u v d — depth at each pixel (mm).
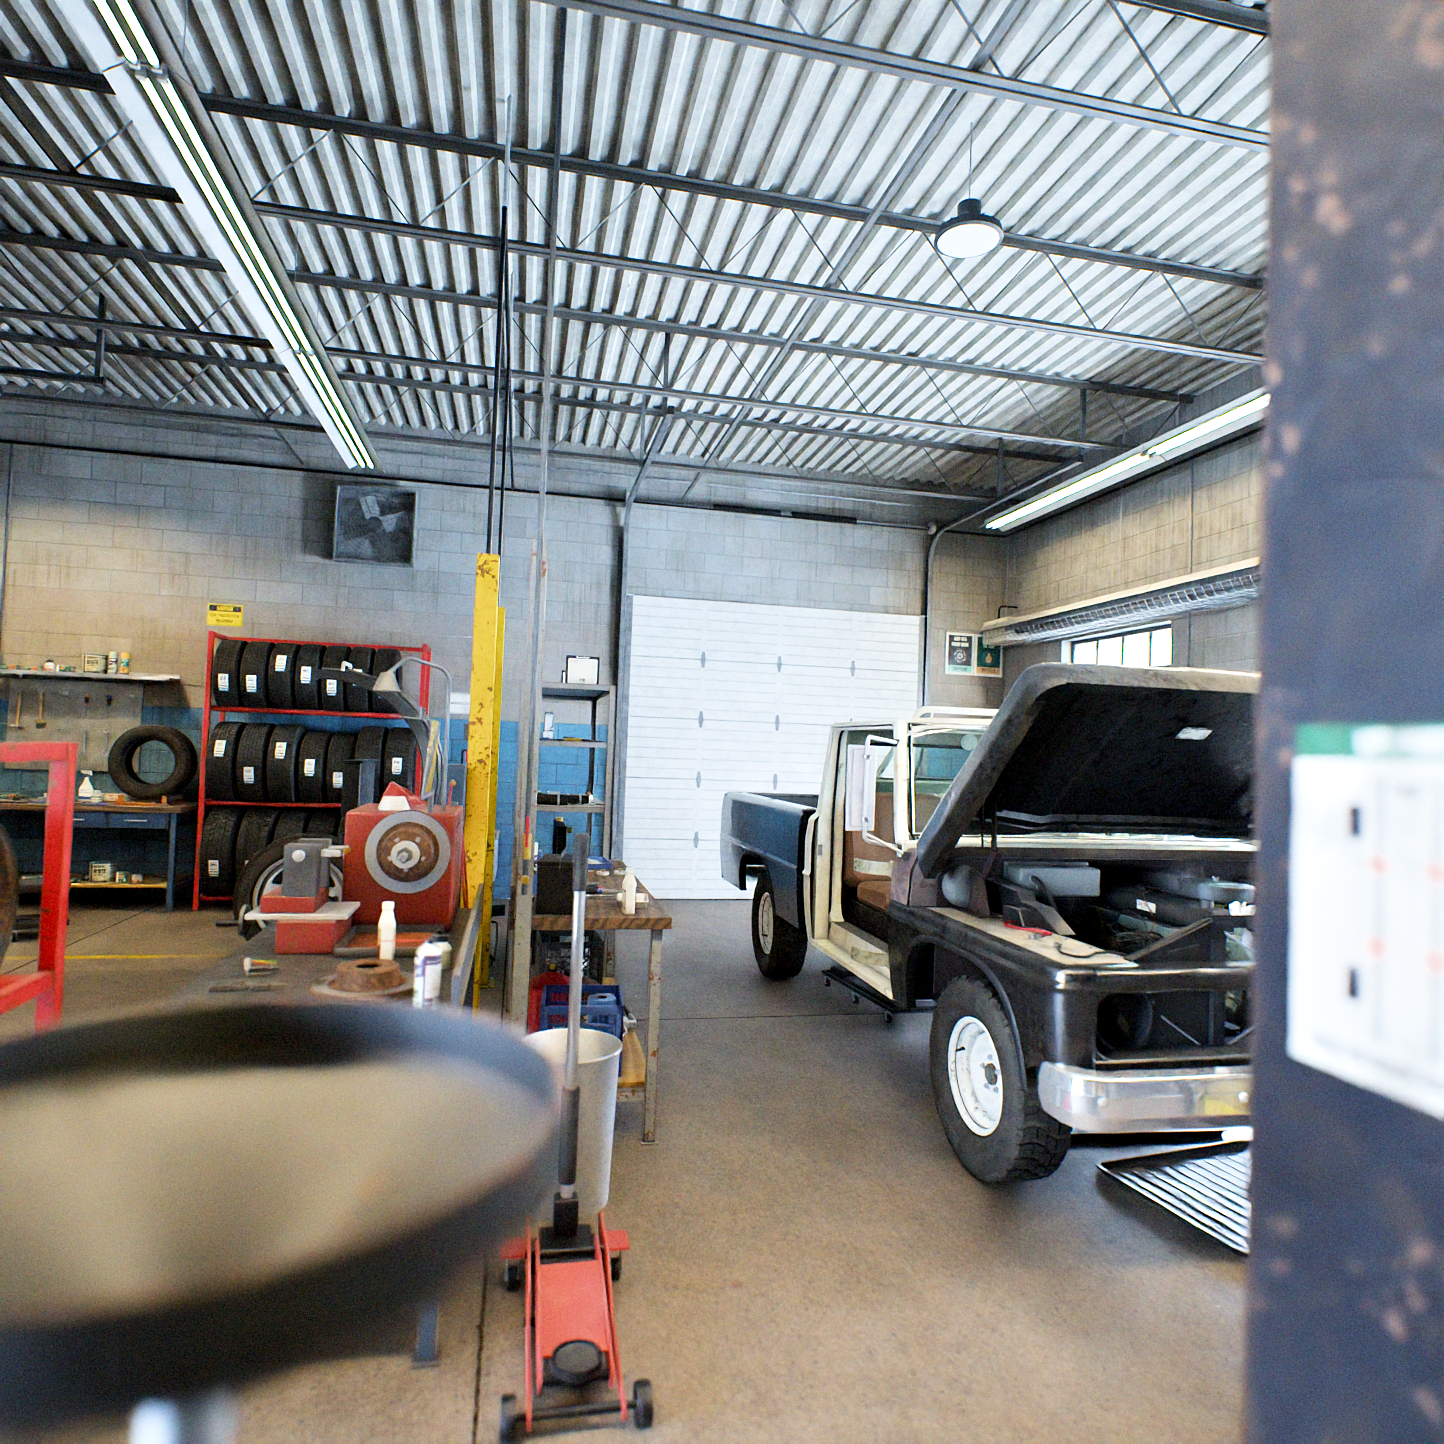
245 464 8426
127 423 8300
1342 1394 720
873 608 9809
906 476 9886
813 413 6724
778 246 5486
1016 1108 3067
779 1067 4439
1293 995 782
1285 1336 774
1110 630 8313
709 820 9310
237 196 4096
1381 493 721
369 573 8716
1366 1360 702
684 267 4810
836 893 5087
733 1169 3339
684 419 8179
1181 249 5355
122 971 5731
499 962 6336
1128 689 3197
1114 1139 3736
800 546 9649
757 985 5978
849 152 4605
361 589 8697
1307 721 780
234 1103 595
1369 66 749
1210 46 3795
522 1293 2539
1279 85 840
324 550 8634
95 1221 501
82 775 8154
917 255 5459
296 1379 2167
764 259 5636
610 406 8030
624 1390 2172
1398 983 688
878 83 4075
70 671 7942
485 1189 383
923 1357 2333
